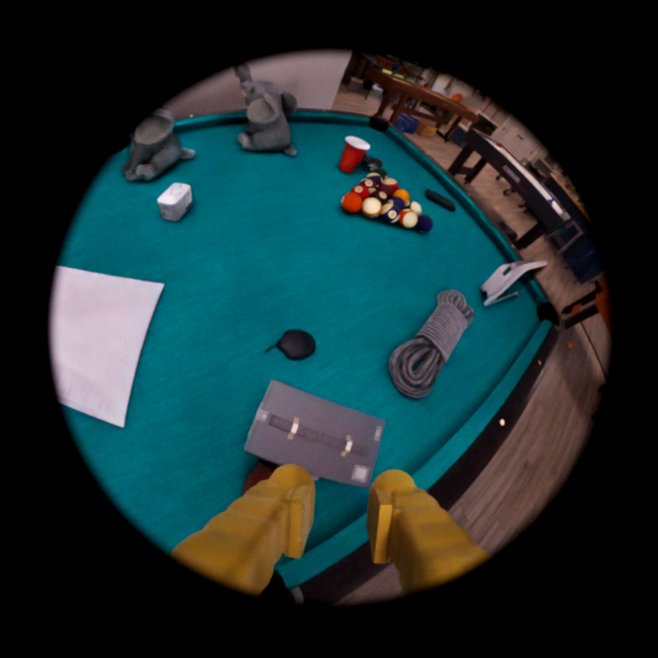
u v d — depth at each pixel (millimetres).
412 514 84
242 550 52
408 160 931
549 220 1755
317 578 254
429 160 921
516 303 728
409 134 3184
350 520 341
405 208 674
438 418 464
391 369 467
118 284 361
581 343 2362
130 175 459
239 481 324
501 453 1325
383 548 85
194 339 391
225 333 412
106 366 296
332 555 277
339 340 471
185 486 294
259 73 1172
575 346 2250
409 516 82
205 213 503
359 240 599
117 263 393
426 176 908
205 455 324
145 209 460
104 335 306
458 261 700
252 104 513
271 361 418
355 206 595
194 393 357
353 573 269
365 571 274
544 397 1674
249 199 556
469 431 427
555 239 3441
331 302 500
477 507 1127
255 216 538
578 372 2063
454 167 2404
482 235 840
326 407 282
